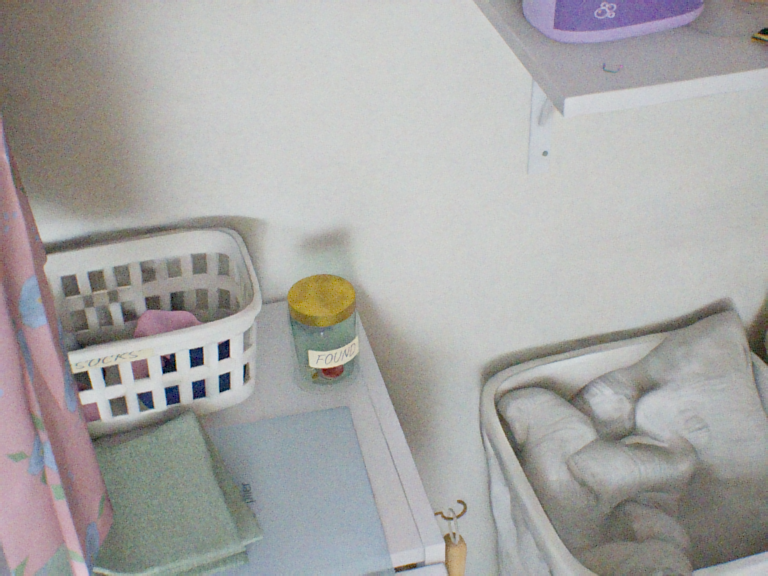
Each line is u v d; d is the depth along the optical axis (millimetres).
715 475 1307
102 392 1034
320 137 1149
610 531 1269
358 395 1113
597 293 1368
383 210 1220
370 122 1153
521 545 1255
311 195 1186
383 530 979
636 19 967
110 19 1024
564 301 1362
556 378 1370
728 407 1312
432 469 1475
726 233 1364
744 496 1291
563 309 1369
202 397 1093
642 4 960
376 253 1251
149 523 959
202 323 1118
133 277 1147
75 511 678
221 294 1231
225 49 1069
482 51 1138
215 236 1140
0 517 635
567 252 1319
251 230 1193
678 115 1245
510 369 1346
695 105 1243
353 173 1183
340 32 1088
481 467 1496
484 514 1553
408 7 1090
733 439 1298
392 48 1111
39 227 1128
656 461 1268
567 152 1236
